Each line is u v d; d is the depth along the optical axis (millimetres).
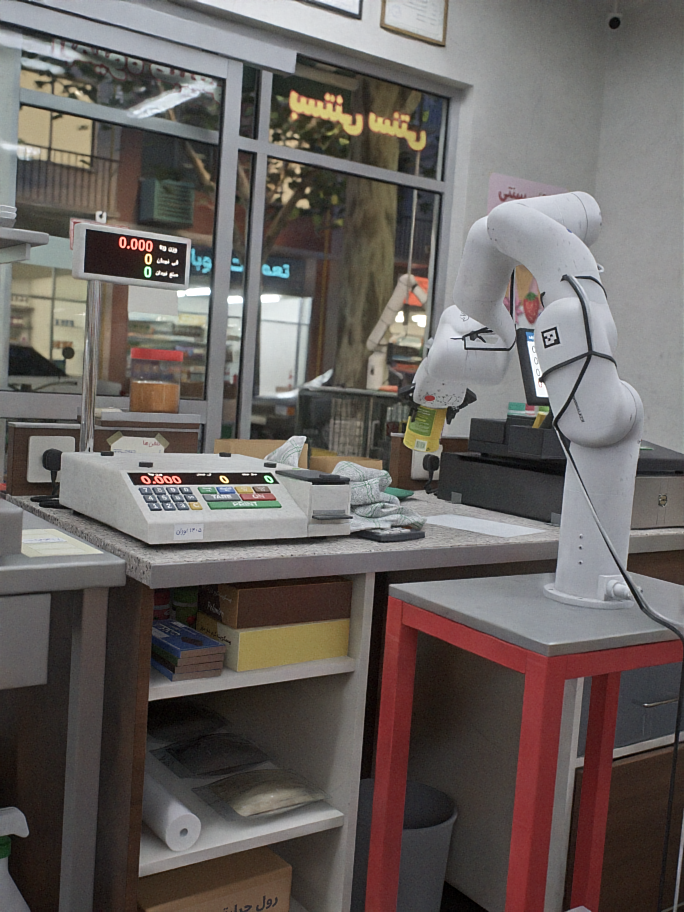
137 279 1637
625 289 4432
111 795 1370
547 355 1288
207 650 1380
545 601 1353
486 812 2007
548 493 1902
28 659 1218
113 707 1367
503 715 1970
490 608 1287
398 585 1389
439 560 1552
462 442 2373
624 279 4437
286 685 1687
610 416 1254
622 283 4446
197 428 1949
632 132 4408
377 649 2298
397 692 1378
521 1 4193
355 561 1457
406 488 2289
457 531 1718
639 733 1945
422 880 1905
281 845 1696
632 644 1211
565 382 1275
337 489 1509
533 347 2163
